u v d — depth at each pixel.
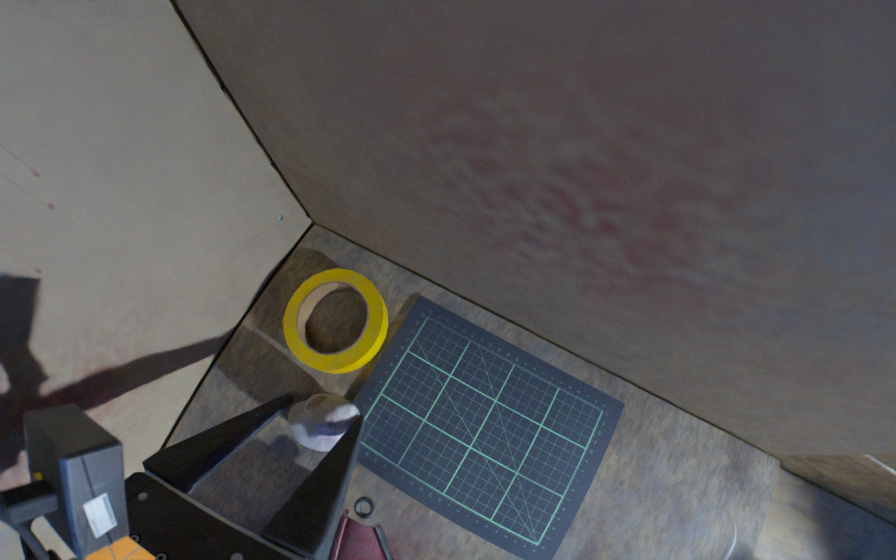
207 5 0.131
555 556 0.241
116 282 0.191
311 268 0.364
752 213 0.093
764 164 0.077
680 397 0.263
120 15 0.113
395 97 0.143
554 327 0.284
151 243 0.208
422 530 0.258
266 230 0.322
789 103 0.058
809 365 0.127
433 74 0.121
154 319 0.236
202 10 0.136
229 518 0.262
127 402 0.231
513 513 0.256
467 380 0.305
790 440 0.204
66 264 0.150
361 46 0.123
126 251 0.190
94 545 0.064
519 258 0.216
